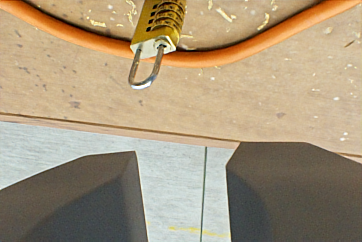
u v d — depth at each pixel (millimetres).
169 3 254
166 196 2189
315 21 256
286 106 320
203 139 358
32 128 1947
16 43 312
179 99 330
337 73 293
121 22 287
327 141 340
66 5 284
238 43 286
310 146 103
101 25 290
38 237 68
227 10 270
